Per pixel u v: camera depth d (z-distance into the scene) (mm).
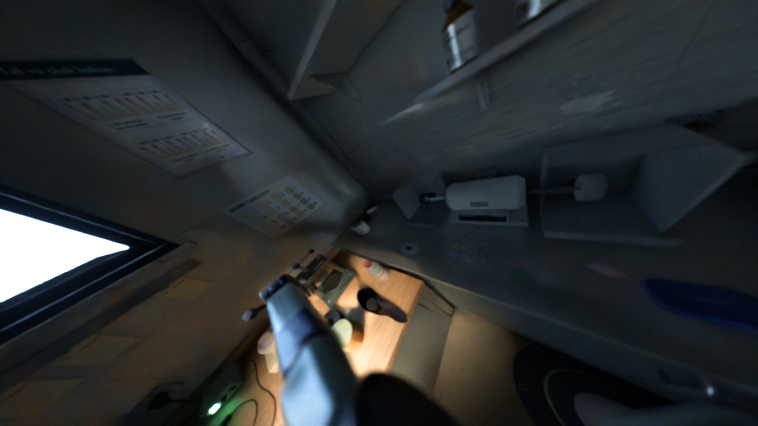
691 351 208
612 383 542
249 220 675
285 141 784
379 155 819
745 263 244
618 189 420
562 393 530
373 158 860
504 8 312
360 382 119
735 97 284
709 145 235
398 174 878
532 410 568
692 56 271
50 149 386
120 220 455
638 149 282
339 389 121
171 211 523
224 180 619
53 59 382
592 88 345
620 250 325
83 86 411
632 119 356
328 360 147
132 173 469
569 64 333
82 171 415
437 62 422
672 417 220
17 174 361
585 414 427
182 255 541
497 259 426
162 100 504
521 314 402
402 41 419
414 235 673
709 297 224
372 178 1028
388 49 445
